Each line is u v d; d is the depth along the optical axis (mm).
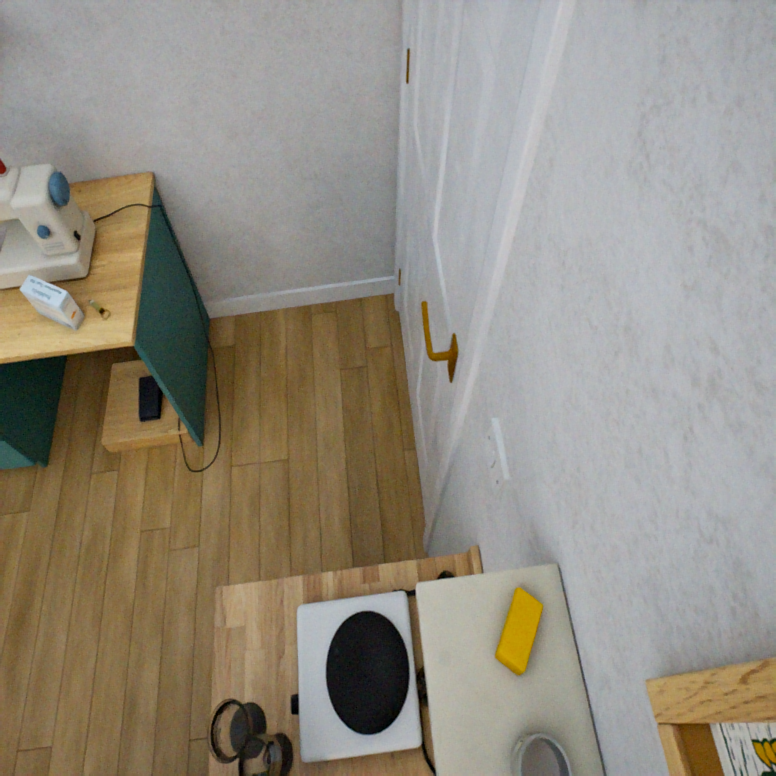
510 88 670
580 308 513
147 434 2134
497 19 700
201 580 1967
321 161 1870
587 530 536
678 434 371
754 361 295
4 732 1793
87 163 1772
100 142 1718
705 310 332
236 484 2115
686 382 357
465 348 984
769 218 277
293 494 2086
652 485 409
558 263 558
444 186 1156
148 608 1936
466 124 920
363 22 1517
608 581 497
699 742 355
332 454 2146
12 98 1575
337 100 1696
